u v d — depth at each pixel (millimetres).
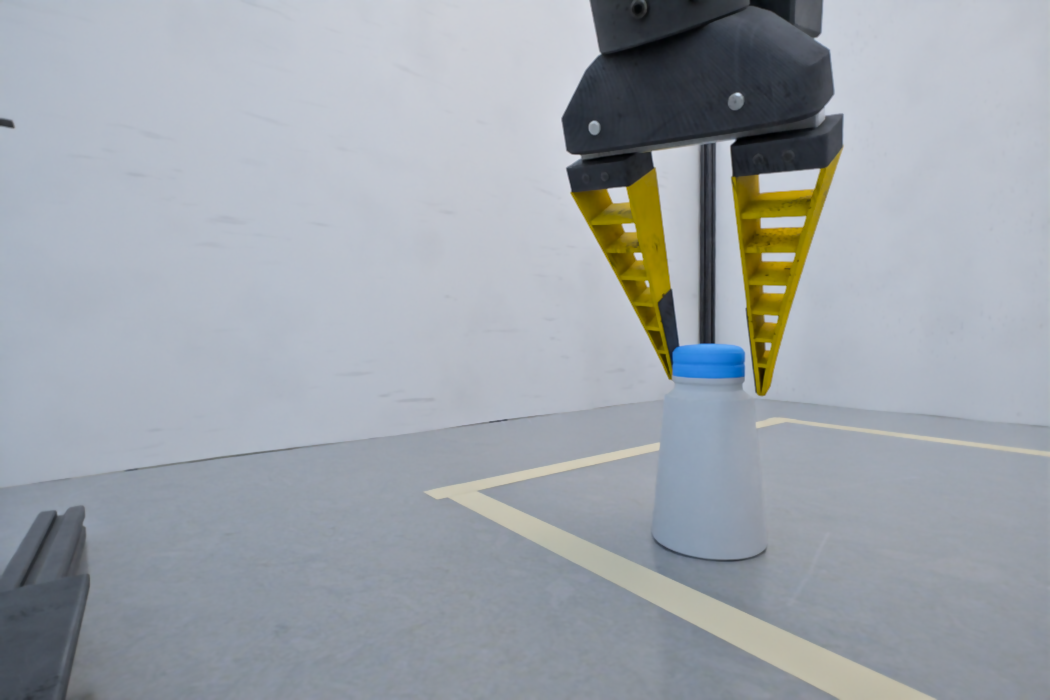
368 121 581
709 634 200
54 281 428
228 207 507
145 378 470
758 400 875
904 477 408
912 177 707
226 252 507
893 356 731
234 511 348
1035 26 606
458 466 460
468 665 183
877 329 744
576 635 200
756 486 271
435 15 623
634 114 213
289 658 188
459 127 649
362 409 586
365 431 589
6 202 409
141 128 461
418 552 279
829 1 779
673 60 193
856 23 751
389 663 184
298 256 544
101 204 445
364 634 203
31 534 257
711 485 265
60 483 422
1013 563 257
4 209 409
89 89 438
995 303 640
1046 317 609
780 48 176
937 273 689
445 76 634
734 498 264
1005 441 533
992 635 197
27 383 420
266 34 521
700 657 186
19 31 411
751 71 180
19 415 418
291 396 545
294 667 183
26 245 417
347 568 260
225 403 511
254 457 505
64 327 433
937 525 308
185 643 198
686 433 272
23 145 414
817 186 194
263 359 529
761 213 213
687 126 203
